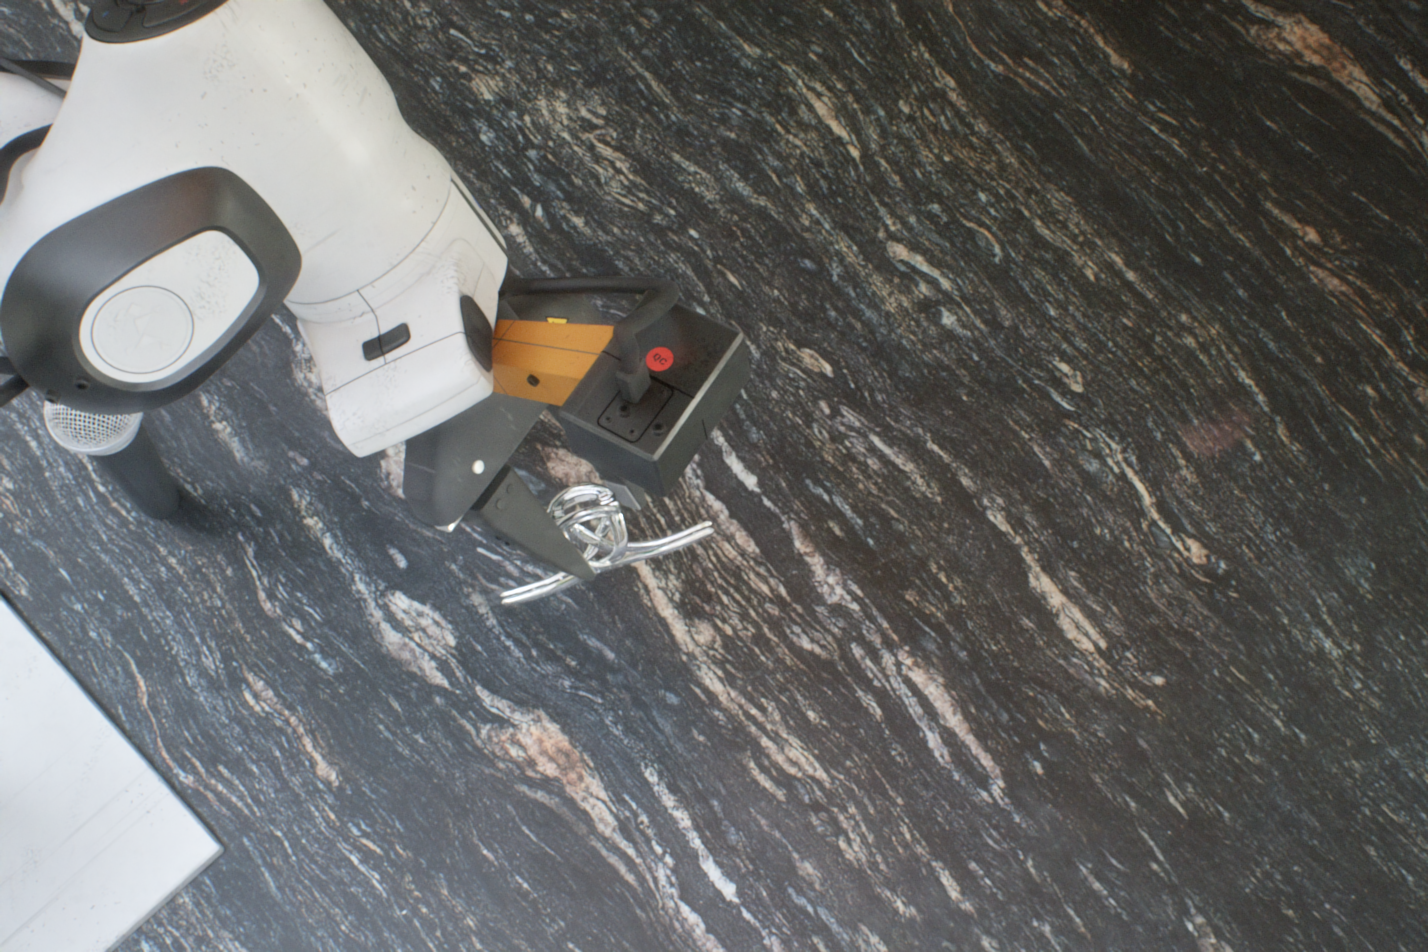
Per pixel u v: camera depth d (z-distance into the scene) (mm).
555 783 1169
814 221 1298
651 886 1147
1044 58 1339
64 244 765
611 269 1287
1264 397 1251
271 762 1175
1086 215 1297
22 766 1162
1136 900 1142
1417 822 1156
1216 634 1197
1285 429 1243
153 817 1151
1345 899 1141
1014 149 1315
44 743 1166
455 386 816
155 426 1251
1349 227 1293
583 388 817
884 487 1232
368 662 1196
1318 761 1169
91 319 771
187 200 770
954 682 1188
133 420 1101
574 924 1140
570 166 1313
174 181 771
